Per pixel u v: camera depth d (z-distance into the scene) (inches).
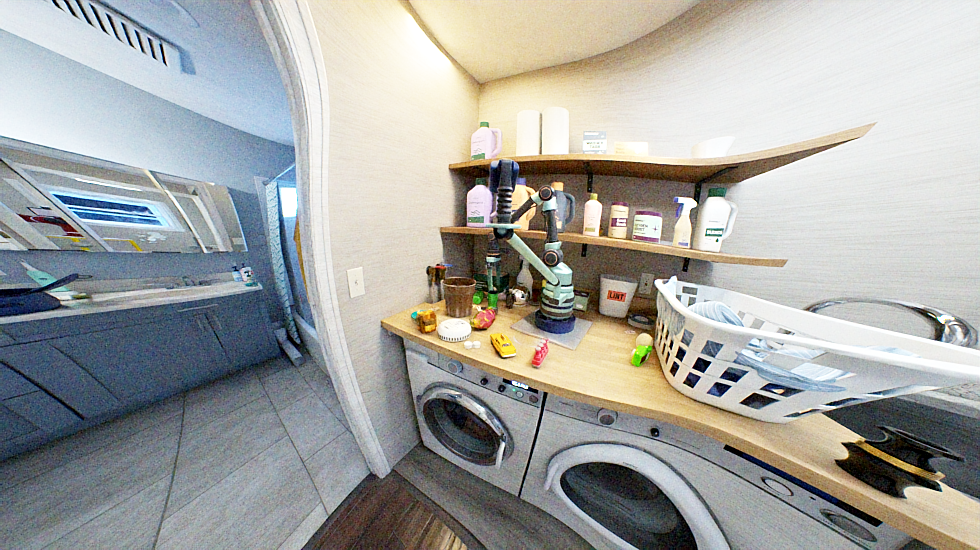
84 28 43.93
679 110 31.38
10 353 43.73
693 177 30.02
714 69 28.85
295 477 37.29
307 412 52.24
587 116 39.57
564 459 26.41
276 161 75.55
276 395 56.02
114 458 44.14
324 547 29.86
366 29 23.70
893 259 26.65
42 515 38.71
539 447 30.23
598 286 47.33
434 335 33.26
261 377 62.32
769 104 27.43
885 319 27.87
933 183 25.10
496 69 42.18
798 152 21.14
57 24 44.87
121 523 35.79
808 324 17.45
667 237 37.95
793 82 26.63
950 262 25.80
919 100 24.62
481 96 49.39
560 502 31.12
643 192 38.41
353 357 32.59
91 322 46.59
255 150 69.80
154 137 57.19
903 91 24.77
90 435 49.17
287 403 53.87
